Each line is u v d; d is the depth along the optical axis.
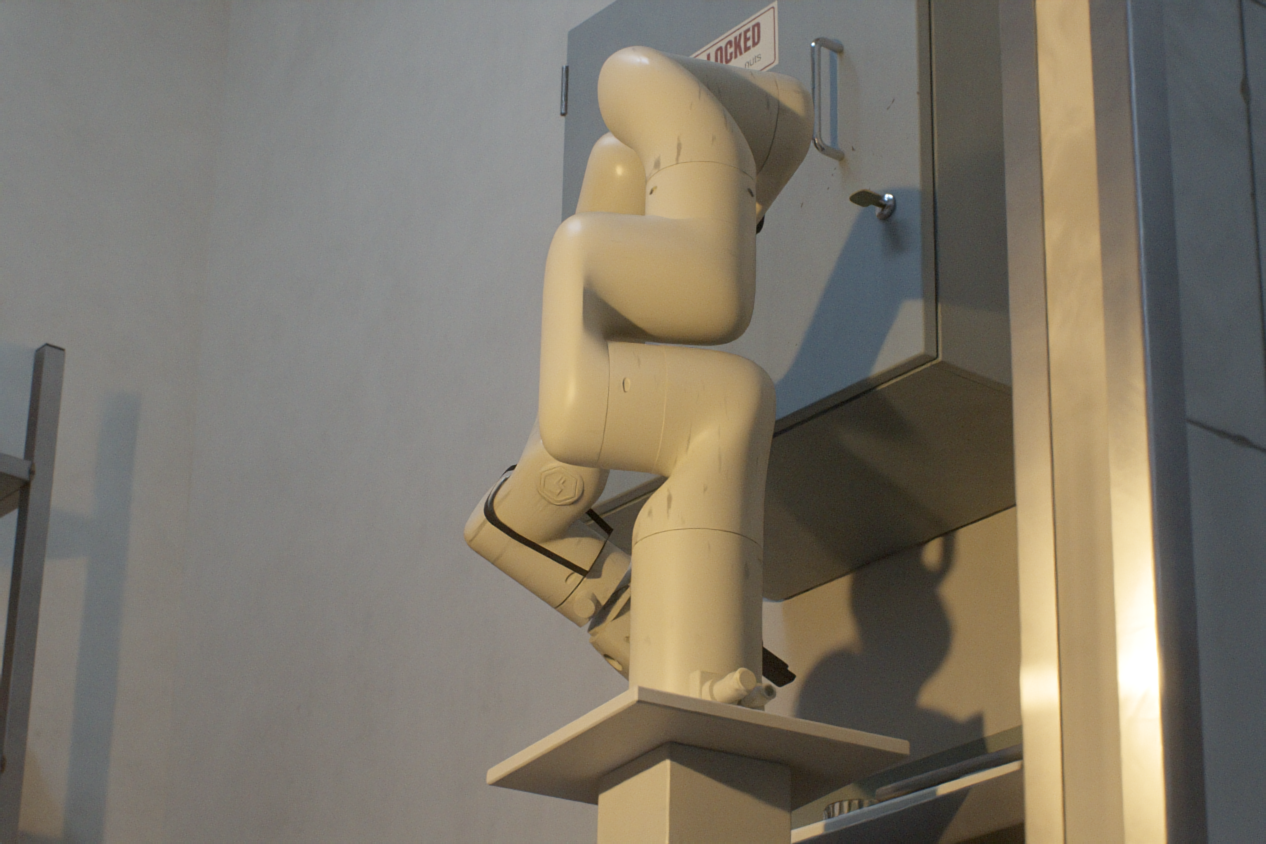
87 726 4.398
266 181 4.703
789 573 3.382
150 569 4.545
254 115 4.794
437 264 4.243
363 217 4.439
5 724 3.798
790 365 3.038
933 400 2.974
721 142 2.425
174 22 4.884
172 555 4.577
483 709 3.867
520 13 4.250
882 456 3.095
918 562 3.301
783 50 3.188
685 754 2.198
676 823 2.174
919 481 3.150
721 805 2.198
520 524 2.706
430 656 3.994
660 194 2.418
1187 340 1.748
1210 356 1.757
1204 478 1.720
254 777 4.259
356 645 4.142
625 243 2.366
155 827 4.416
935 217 2.957
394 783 3.980
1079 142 1.812
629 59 2.483
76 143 4.697
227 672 4.395
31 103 4.668
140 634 4.500
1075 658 1.700
